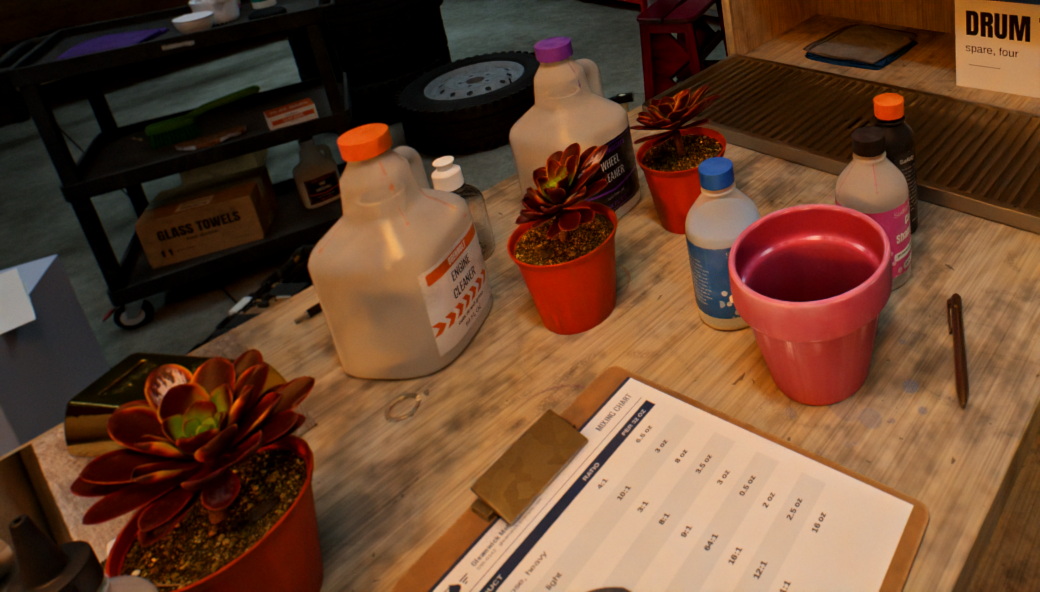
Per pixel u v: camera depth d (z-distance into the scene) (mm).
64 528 578
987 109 1063
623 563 508
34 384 1622
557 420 612
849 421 606
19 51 2106
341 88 2605
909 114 1074
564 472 580
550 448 591
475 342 734
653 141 919
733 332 716
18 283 1608
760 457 577
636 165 1048
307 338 763
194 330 2164
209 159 2161
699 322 734
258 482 503
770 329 577
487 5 5245
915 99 1123
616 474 574
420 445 622
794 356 593
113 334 2183
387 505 572
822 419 611
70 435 638
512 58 3513
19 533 343
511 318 764
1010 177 887
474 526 545
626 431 612
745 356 685
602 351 707
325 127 2305
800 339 571
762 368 669
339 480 598
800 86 1208
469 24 4845
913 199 824
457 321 711
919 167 931
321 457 620
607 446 600
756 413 622
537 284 707
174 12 2384
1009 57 1136
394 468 603
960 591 492
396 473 599
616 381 666
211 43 2104
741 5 1394
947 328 695
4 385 1526
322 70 2269
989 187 871
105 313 2282
